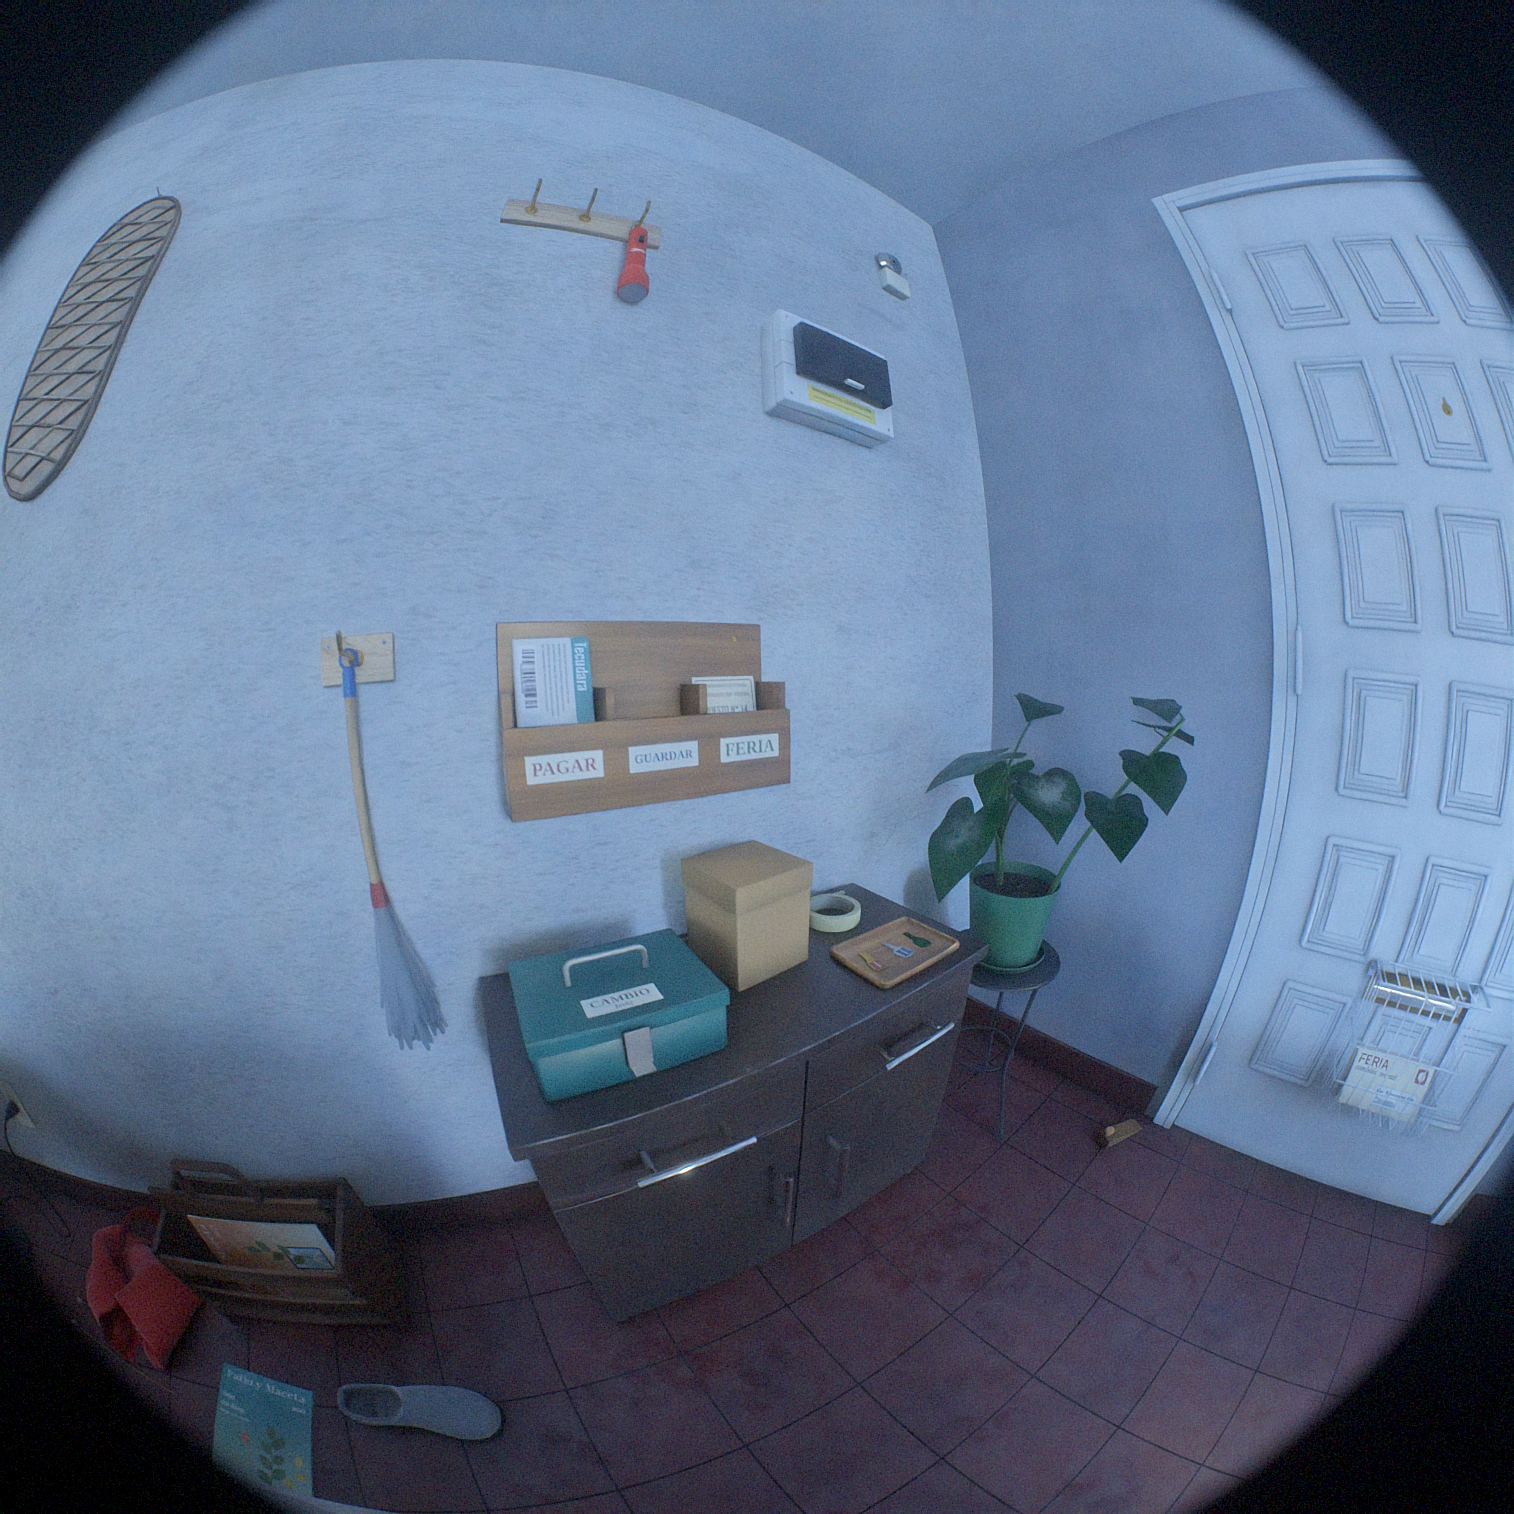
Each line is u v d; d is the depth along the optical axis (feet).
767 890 1.972
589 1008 1.425
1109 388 2.342
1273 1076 1.534
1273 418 1.397
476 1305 1.343
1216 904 2.172
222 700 1.296
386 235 1.185
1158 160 0.995
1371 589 1.118
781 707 2.398
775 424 2.466
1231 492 1.823
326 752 1.581
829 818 2.958
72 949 0.724
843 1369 1.145
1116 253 1.796
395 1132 1.741
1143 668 2.619
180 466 0.978
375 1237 1.360
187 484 1.025
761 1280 1.783
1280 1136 1.307
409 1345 0.909
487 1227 1.933
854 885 3.006
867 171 2.450
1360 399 0.779
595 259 1.782
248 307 0.921
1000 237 2.540
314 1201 1.097
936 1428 0.669
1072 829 3.192
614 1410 0.873
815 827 2.909
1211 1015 2.055
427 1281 1.390
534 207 1.487
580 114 1.394
